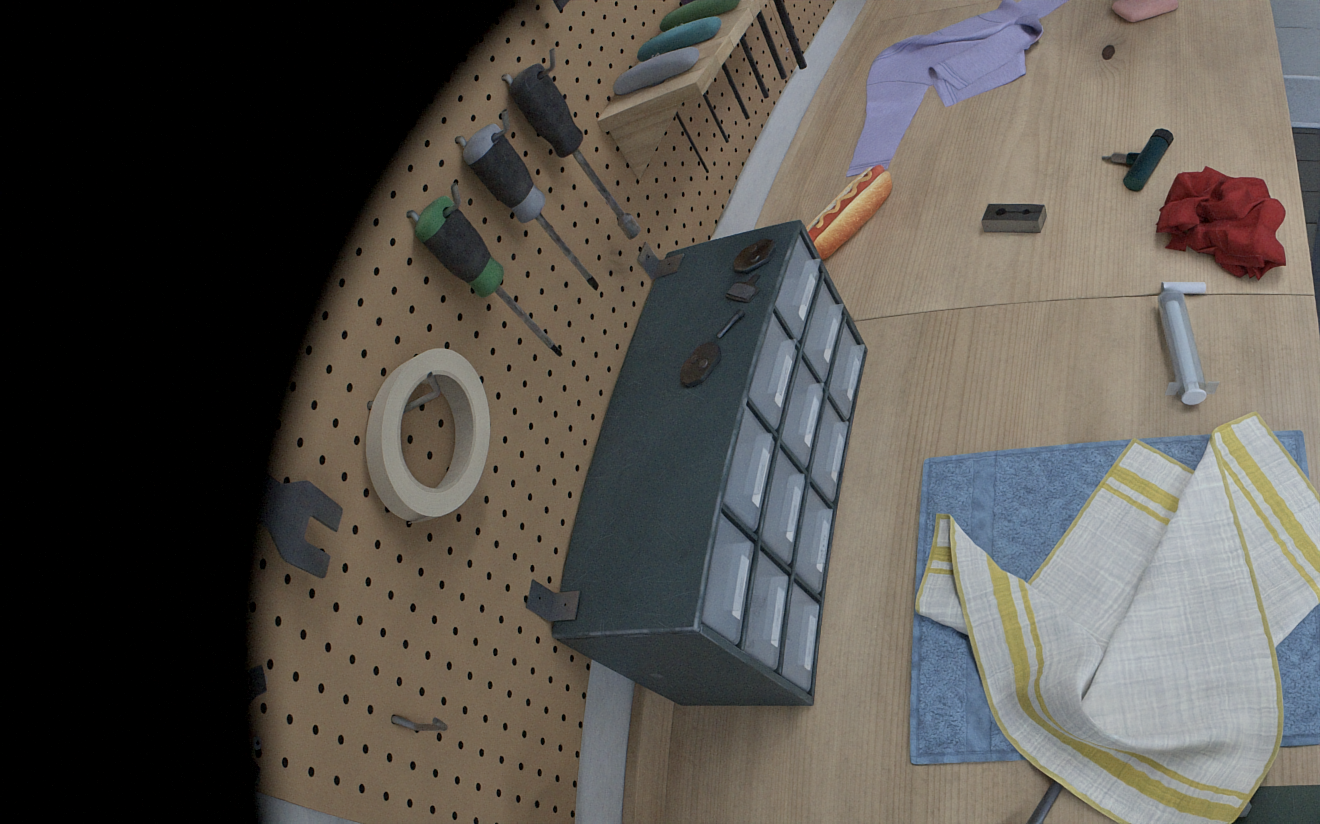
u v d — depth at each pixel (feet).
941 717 2.497
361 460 1.044
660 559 1.863
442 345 1.254
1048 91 3.315
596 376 1.945
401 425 1.162
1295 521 2.655
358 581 1.074
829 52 3.209
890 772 2.465
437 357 1.161
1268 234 2.833
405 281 1.061
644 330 2.080
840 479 2.716
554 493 1.814
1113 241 3.012
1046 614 2.509
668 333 2.070
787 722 2.505
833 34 3.194
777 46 2.567
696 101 2.121
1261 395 2.808
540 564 1.773
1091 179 3.119
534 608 1.745
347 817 1.013
